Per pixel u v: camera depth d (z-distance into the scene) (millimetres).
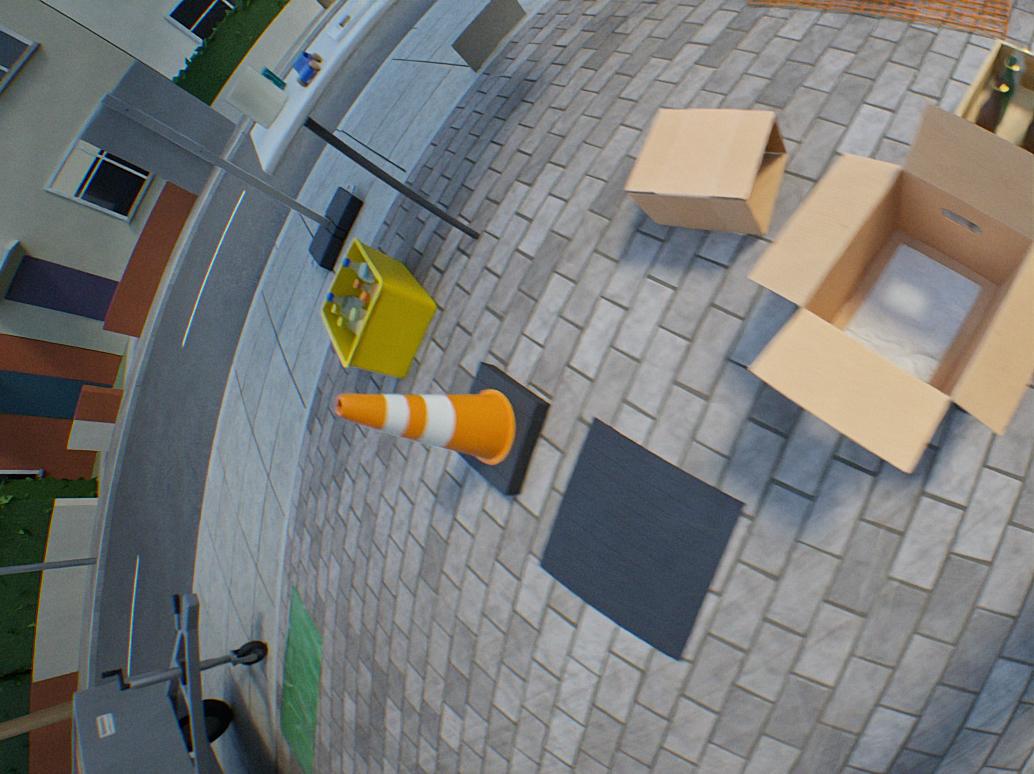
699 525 841
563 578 783
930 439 902
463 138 1233
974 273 1011
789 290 749
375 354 803
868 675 737
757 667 741
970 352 804
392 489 817
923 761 658
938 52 1253
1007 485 867
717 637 763
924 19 1311
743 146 927
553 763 590
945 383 931
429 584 735
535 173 1148
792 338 691
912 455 615
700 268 1030
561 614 756
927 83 1208
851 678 735
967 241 911
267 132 377
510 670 683
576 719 656
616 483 864
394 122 1333
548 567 789
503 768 551
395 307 848
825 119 1168
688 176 905
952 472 878
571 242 1062
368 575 706
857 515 854
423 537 781
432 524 798
